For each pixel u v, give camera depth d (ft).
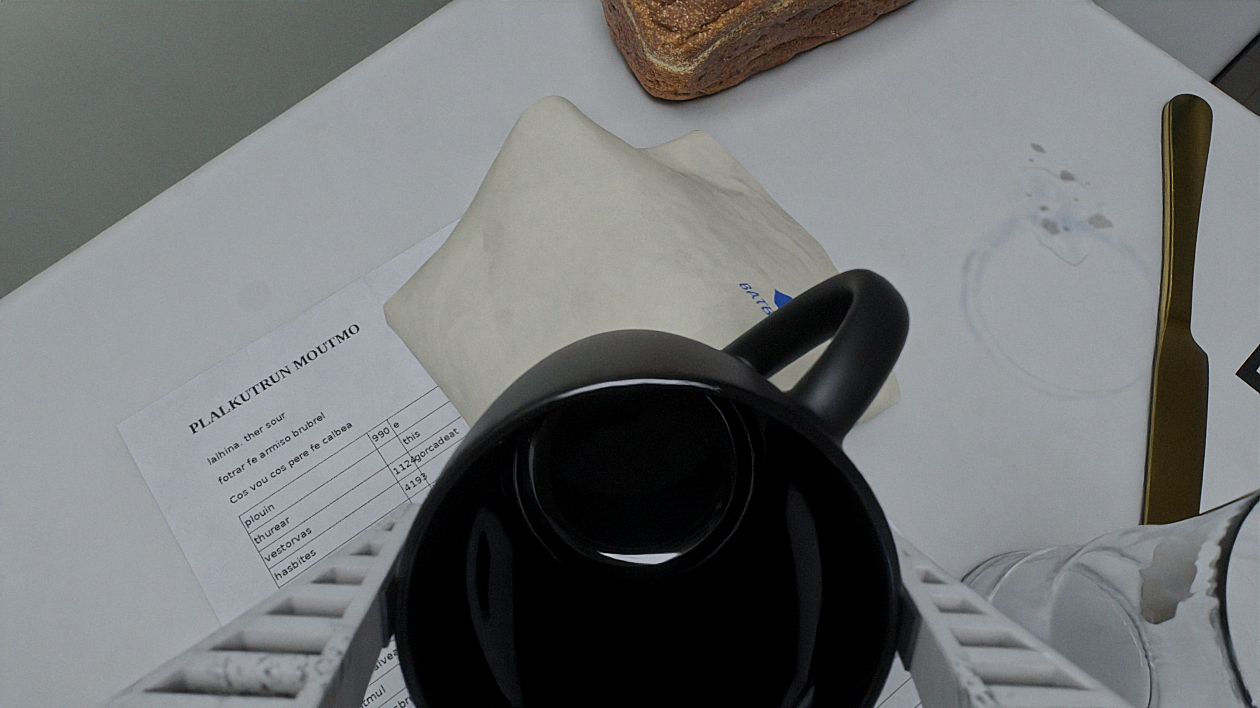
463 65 1.207
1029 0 1.277
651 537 0.721
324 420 0.999
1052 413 1.024
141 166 1.430
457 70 1.204
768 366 0.623
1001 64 1.228
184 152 1.474
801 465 0.590
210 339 1.038
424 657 0.463
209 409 1.001
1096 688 0.394
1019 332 1.065
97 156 1.355
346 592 0.430
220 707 0.346
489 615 0.580
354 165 1.139
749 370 0.510
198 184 1.123
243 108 1.499
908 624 0.456
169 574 0.931
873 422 1.015
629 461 0.705
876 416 1.018
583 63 1.213
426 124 1.167
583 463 0.704
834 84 1.208
